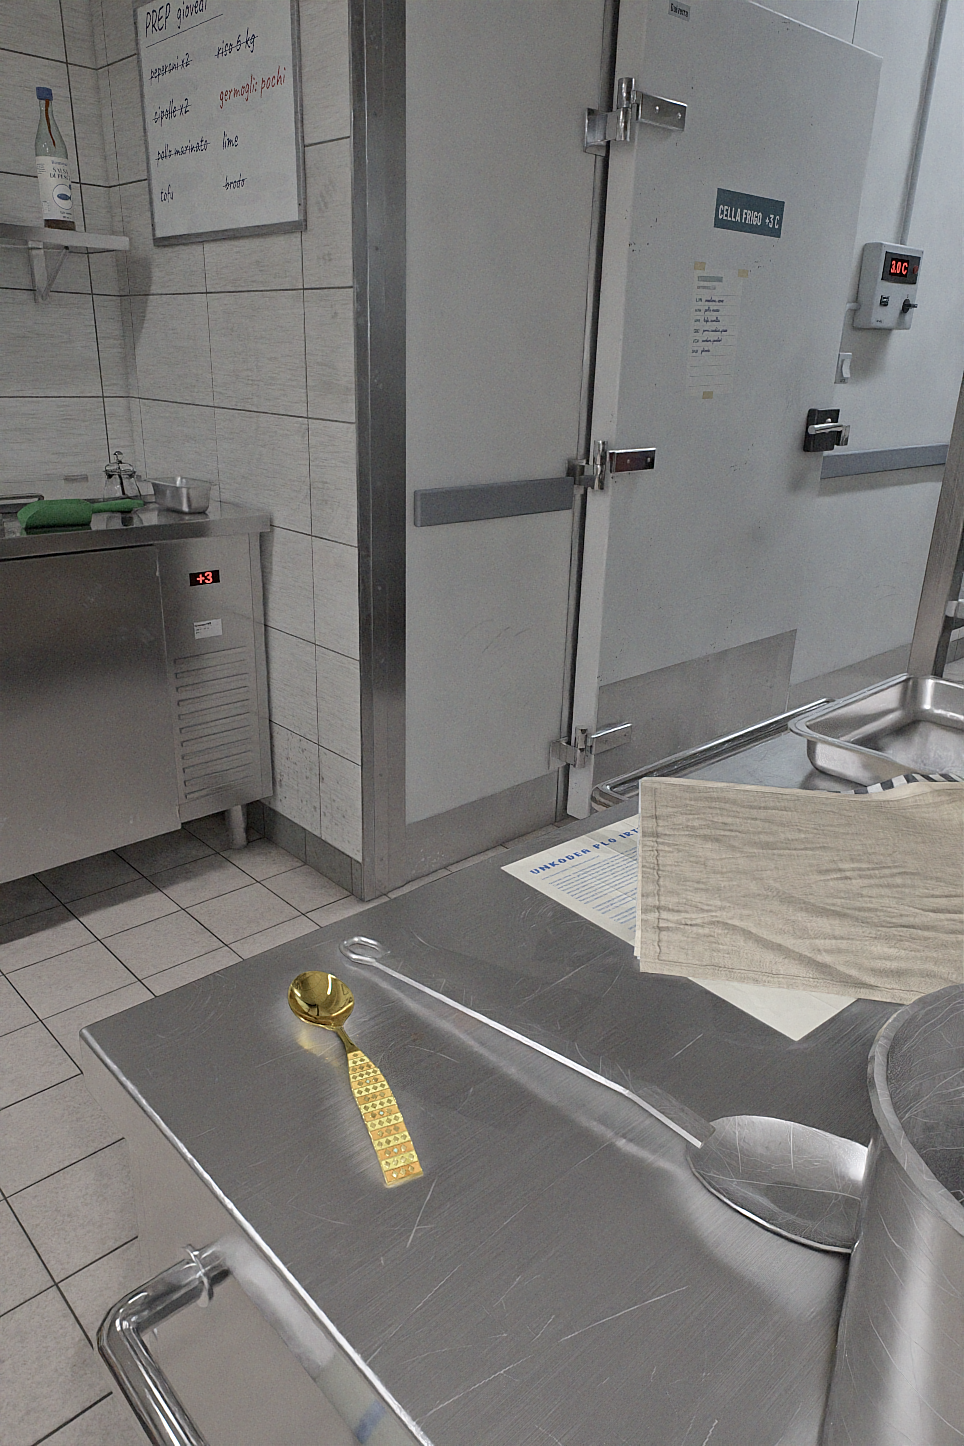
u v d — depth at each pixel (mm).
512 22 2015
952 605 1077
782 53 2453
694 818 777
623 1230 415
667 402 2520
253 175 2073
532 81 2086
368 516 2090
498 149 2074
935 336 3560
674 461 2604
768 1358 365
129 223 2510
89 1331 1346
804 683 3608
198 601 2298
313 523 2203
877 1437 254
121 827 2271
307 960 590
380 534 2120
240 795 2524
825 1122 477
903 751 933
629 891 675
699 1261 402
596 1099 487
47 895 2388
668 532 2670
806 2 2601
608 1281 392
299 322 2079
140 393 2667
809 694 3657
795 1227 411
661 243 2347
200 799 2447
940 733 982
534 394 2329
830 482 3350
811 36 2509
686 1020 547
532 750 2678
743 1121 463
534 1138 462
